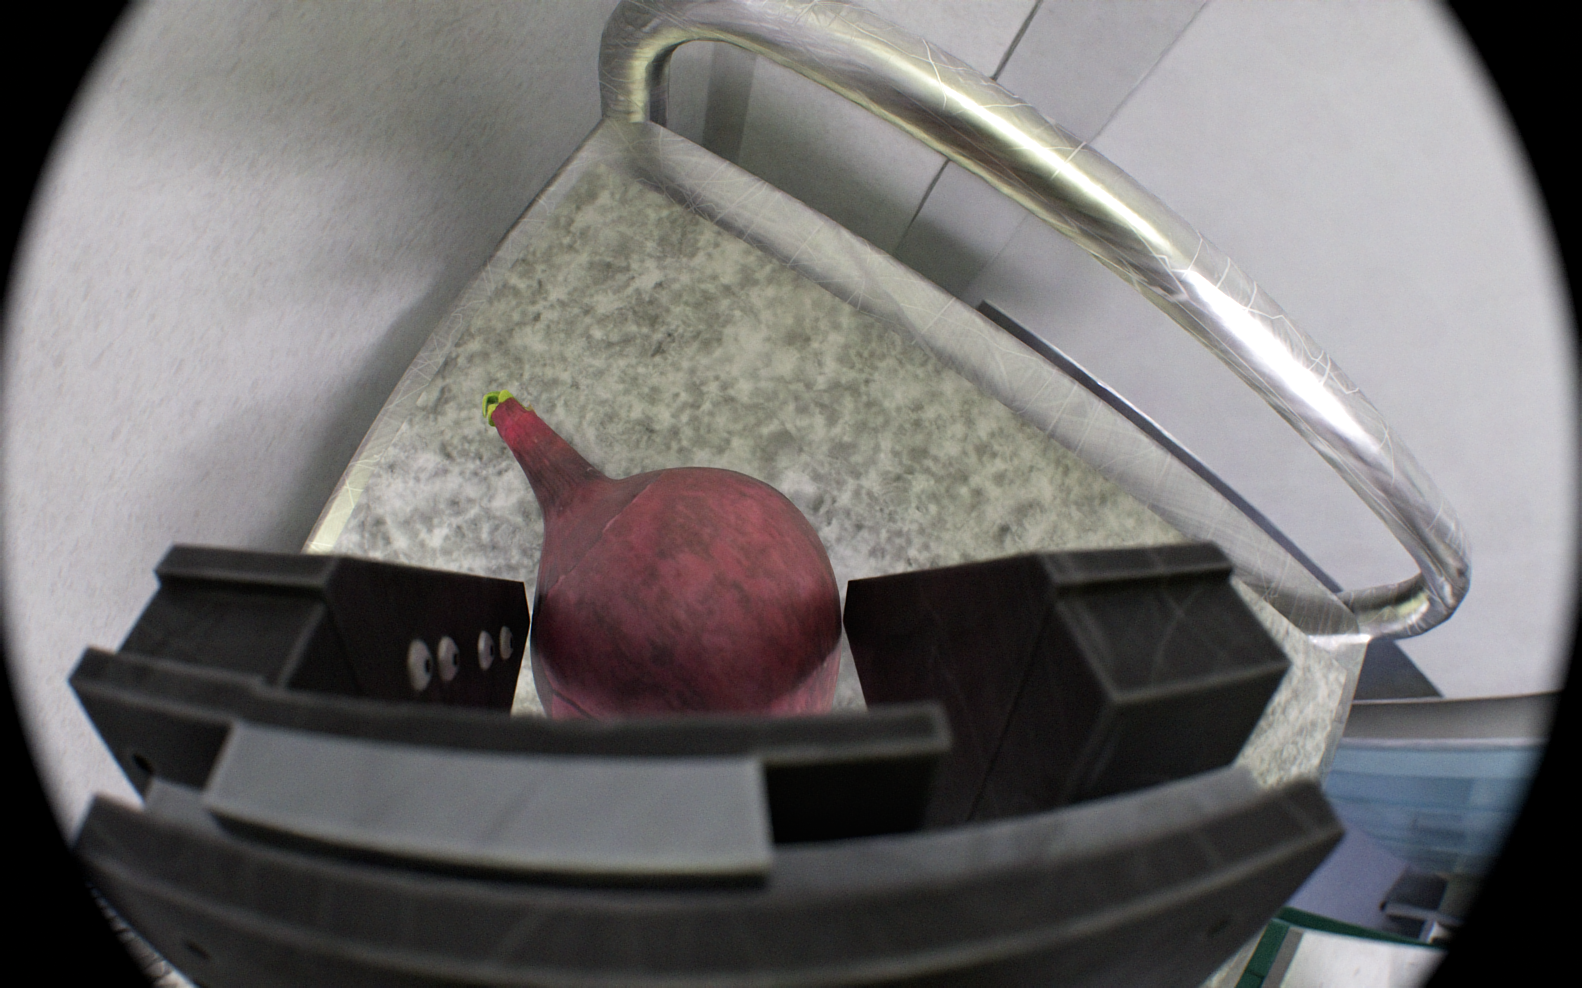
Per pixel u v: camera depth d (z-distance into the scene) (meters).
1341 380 0.164
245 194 0.148
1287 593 0.237
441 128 0.223
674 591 0.130
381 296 0.248
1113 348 0.581
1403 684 0.705
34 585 0.111
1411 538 0.173
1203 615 0.066
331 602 0.059
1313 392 0.164
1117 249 0.167
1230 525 0.238
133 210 0.109
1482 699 0.593
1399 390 0.389
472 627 0.108
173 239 0.128
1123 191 0.161
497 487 0.197
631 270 0.217
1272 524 0.639
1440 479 0.417
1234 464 0.606
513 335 0.207
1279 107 0.296
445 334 0.207
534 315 0.209
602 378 0.209
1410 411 0.395
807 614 0.140
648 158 0.229
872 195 0.506
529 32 0.234
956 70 0.160
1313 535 0.608
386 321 0.262
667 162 0.230
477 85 0.227
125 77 0.084
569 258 0.215
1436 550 0.169
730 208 0.230
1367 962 0.244
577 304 0.212
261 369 0.195
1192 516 0.235
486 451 0.199
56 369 0.102
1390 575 0.563
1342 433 0.166
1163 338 0.530
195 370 0.161
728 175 0.232
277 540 0.250
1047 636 0.069
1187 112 0.343
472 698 0.105
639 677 0.128
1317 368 0.163
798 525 0.150
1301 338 0.163
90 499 0.130
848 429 0.217
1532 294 0.237
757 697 0.132
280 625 0.054
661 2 0.170
